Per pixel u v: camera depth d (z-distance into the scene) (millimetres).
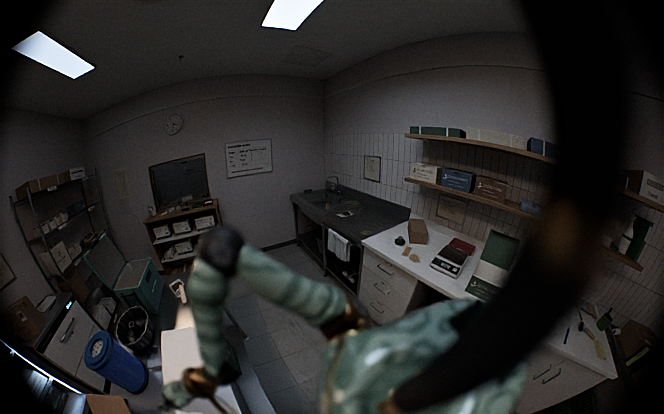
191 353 317
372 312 1342
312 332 1312
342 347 172
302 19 756
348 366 135
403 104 1374
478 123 866
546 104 330
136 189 1185
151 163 1275
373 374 120
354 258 2154
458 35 641
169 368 195
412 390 63
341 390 105
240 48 1020
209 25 512
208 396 88
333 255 2222
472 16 355
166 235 1435
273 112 2077
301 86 2154
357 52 1383
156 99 1037
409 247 1153
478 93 774
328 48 1306
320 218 1814
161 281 618
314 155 2622
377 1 536
